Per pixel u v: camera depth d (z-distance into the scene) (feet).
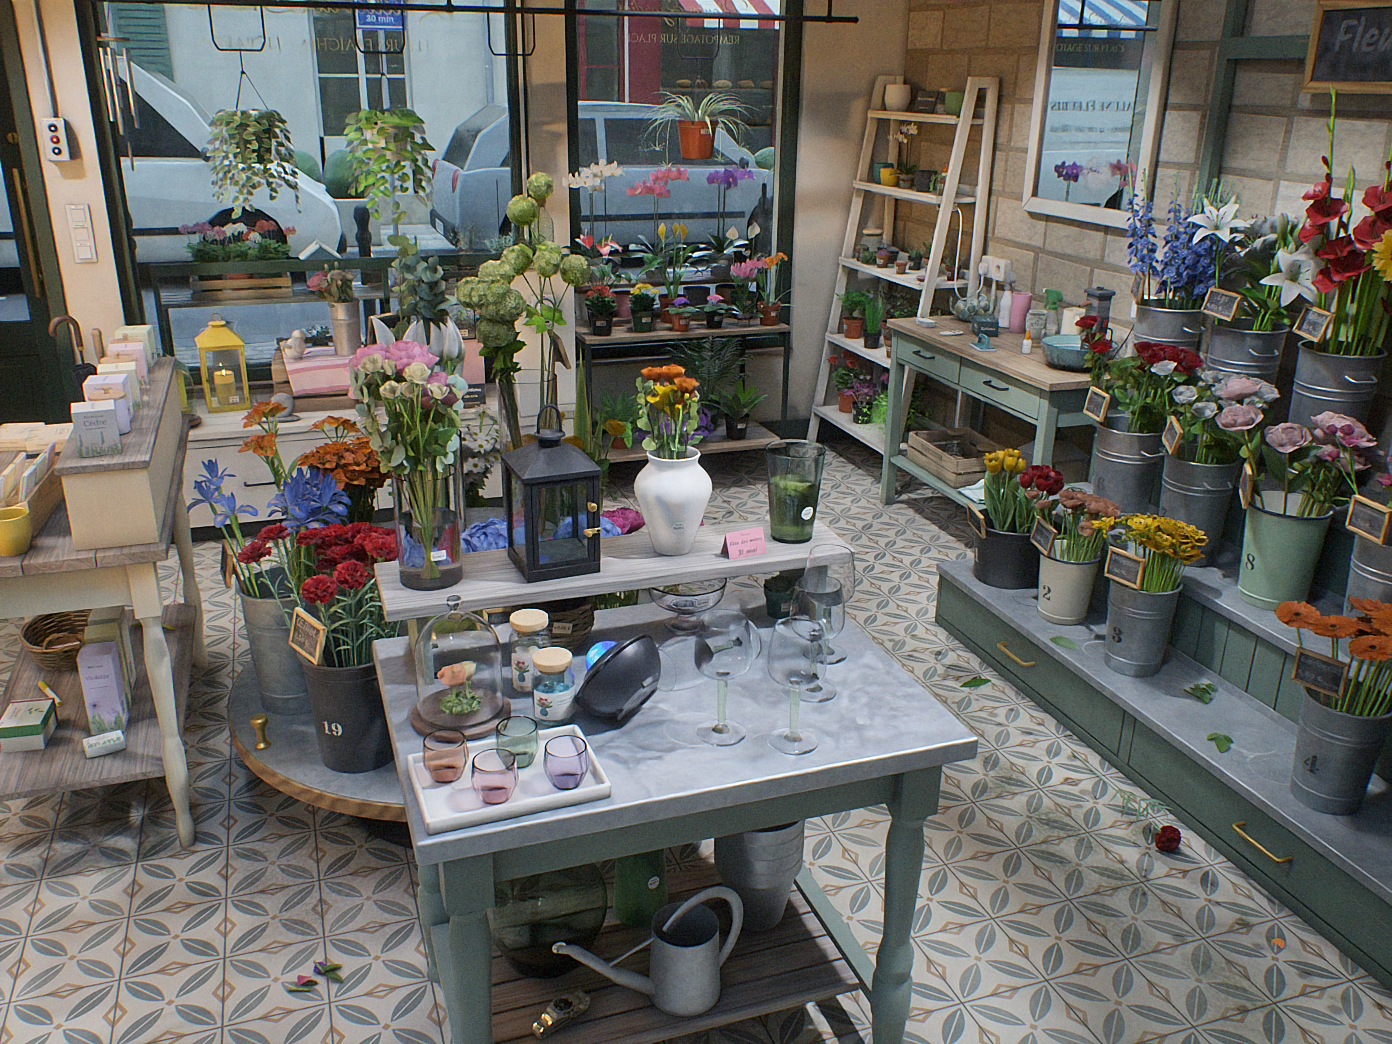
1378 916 7.904
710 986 6.866
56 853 9.098
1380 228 9.289
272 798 9.818
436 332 8.455
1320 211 9.580
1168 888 8.865
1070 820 9.662
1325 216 9.572
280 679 9.039
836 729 6.299
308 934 8.281
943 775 10.262
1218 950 8.240
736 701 6.567
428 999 7.716
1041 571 11.468
